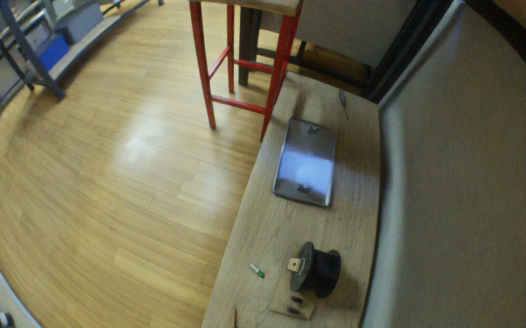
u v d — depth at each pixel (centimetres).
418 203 44.6
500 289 13.8
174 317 50.5
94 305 45.2
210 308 41.4
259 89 92.5
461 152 33.0
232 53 69.4
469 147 30.6
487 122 25.7
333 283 35.8
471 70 30.2
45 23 67.7
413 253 40.0
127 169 68.4
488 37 22.4
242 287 44.8
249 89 91.7
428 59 49.3
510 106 19.1
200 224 64.7
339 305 45.0
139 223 61.3
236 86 91.6
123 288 50.9
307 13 65.6
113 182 65.4
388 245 51.4
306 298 44.2
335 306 44.8
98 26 85.8
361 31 65.1
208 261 60.2
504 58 18.9
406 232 45.7
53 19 104.6
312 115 69.2
